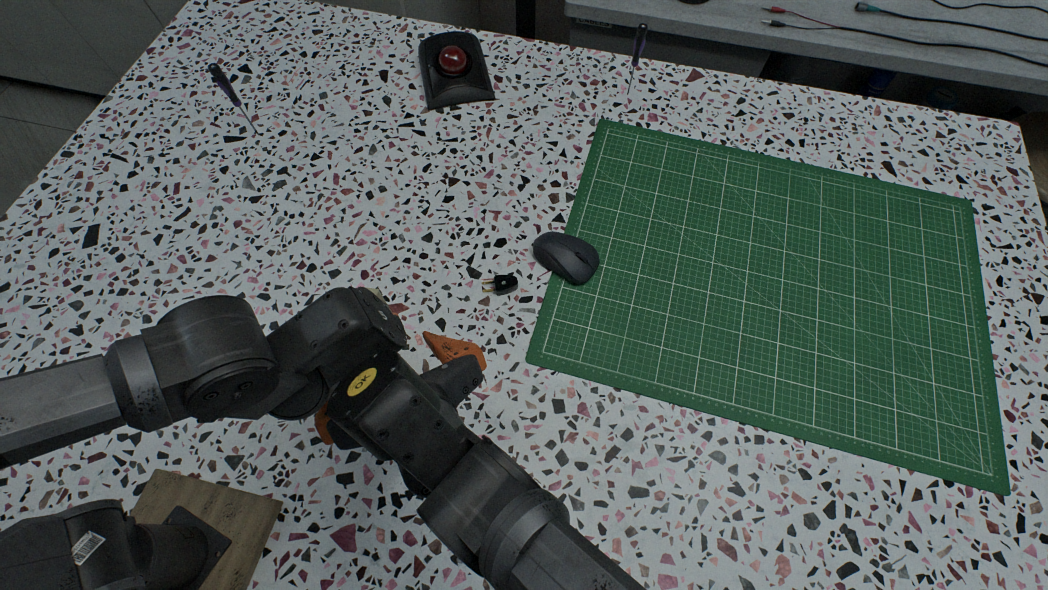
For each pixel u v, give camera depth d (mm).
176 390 277
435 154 801
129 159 784
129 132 809
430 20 1397
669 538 560
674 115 849
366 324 344
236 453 591
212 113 831
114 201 748
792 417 620
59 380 257
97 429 261
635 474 589
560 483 583
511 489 274
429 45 854
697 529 564
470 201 761
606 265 712
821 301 693
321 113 835
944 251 733
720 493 582
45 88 1944
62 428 249
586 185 775
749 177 788
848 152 819
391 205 755
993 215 768
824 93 879
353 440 412
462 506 274
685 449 603
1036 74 914
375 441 291
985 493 587
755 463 598
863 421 620
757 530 565
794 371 647
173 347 283
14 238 717
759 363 651
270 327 663
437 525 271
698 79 889
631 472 590
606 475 588
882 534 566
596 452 600
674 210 757
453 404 403
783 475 592
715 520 569
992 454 605
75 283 687
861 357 657
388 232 733
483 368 479
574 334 664
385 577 538
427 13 1367
